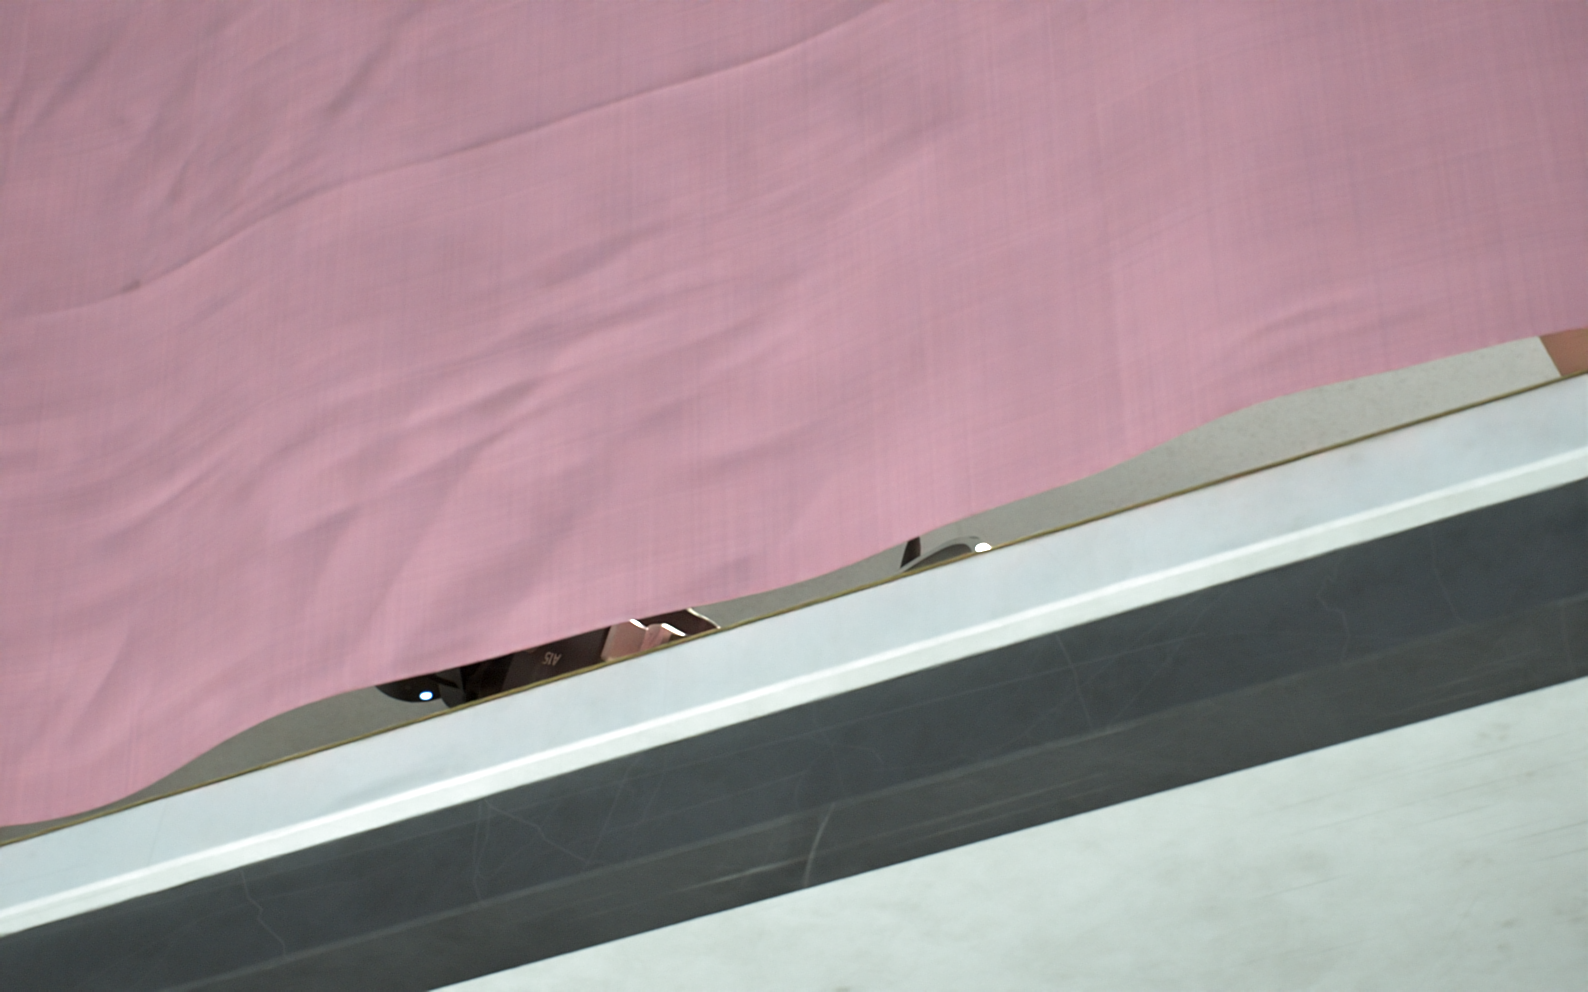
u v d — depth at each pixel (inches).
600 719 47.28
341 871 48.40
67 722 51.02
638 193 50.82
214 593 50.44
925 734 45.50
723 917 50.47
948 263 47.61
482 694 72.76
